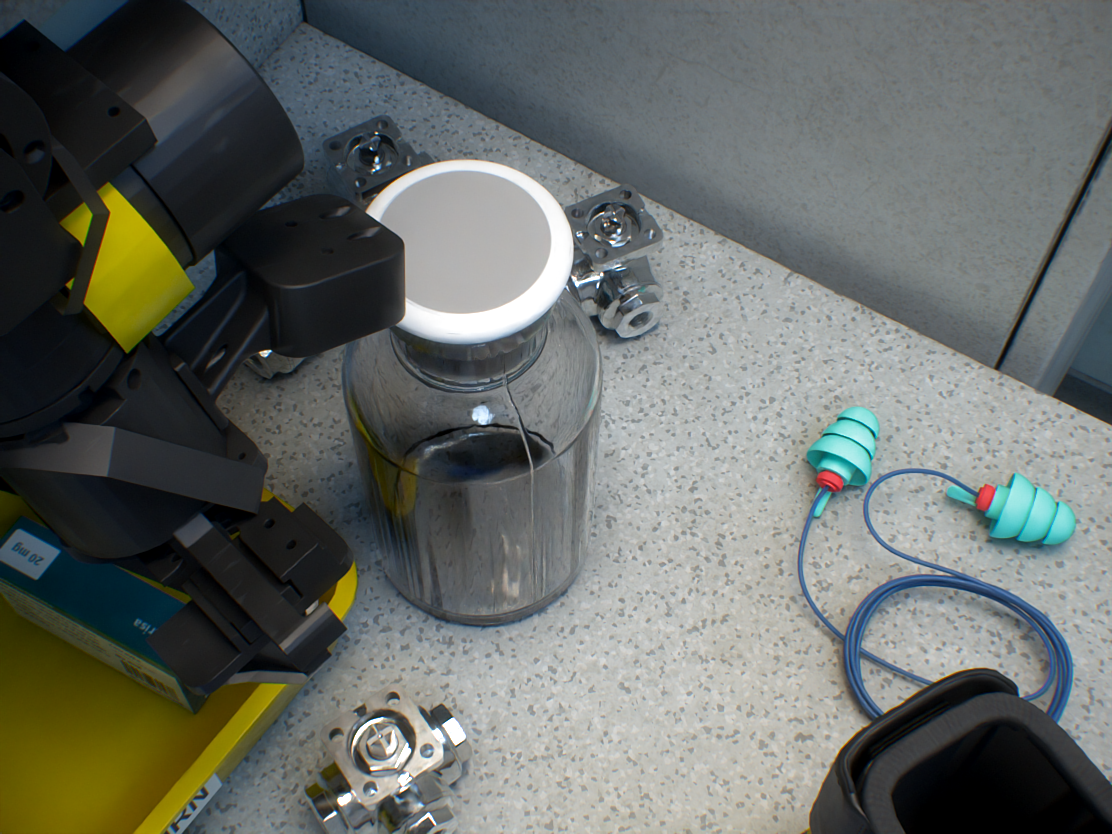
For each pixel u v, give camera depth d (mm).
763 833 661
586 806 666
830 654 700
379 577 718
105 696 687
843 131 734
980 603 713
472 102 884
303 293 462
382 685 692
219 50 414
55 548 663
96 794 666
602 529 730
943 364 776
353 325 480
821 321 788
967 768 515
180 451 450
